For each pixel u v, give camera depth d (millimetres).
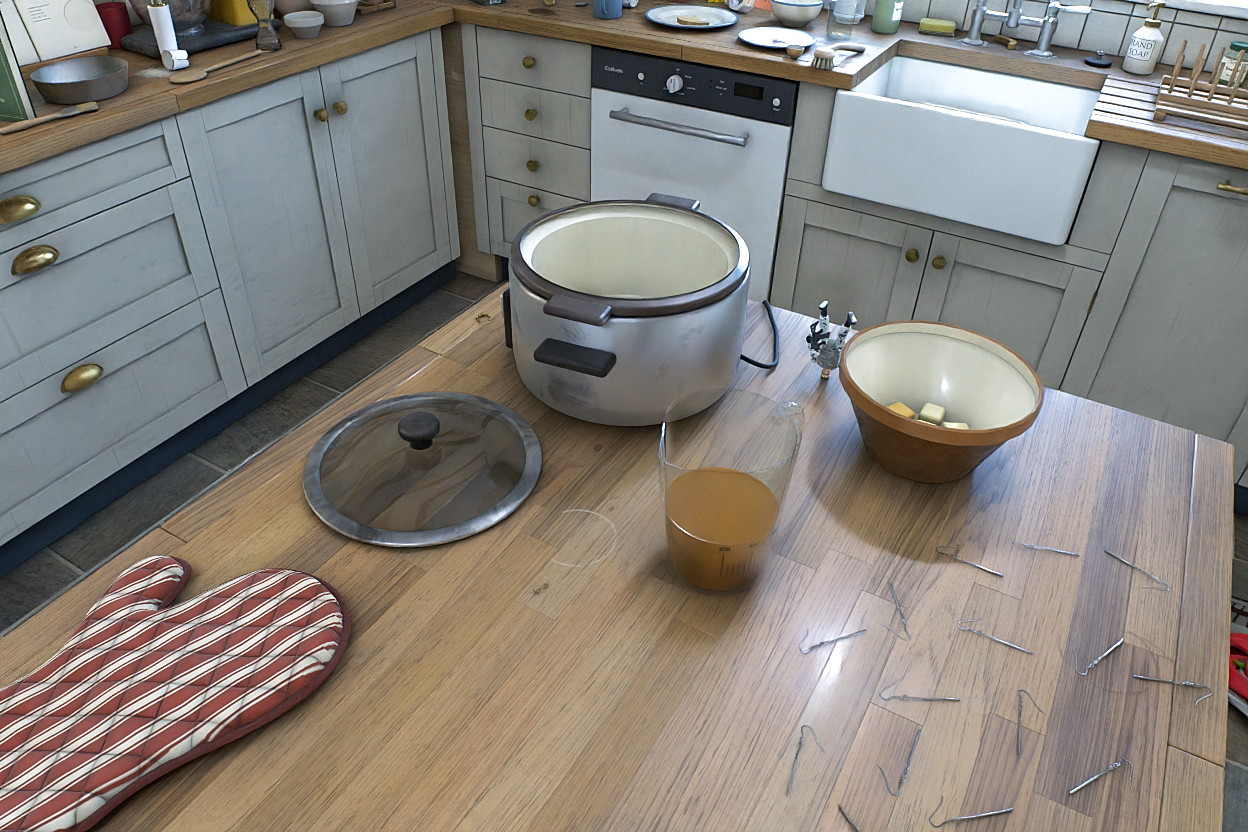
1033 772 642
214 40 2155
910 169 2097
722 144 2342
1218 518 864
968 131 1984
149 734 626
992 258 2140
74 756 608
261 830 598
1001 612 765
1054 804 622
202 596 731
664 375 903
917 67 2370
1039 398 850
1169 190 1862
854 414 993
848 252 2339
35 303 1786
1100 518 862
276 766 637
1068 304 2101
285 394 2547
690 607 766
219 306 2192
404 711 677
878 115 2070
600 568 801
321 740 656
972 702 691
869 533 842
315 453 907
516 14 2479
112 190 1846
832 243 2349
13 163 1632
